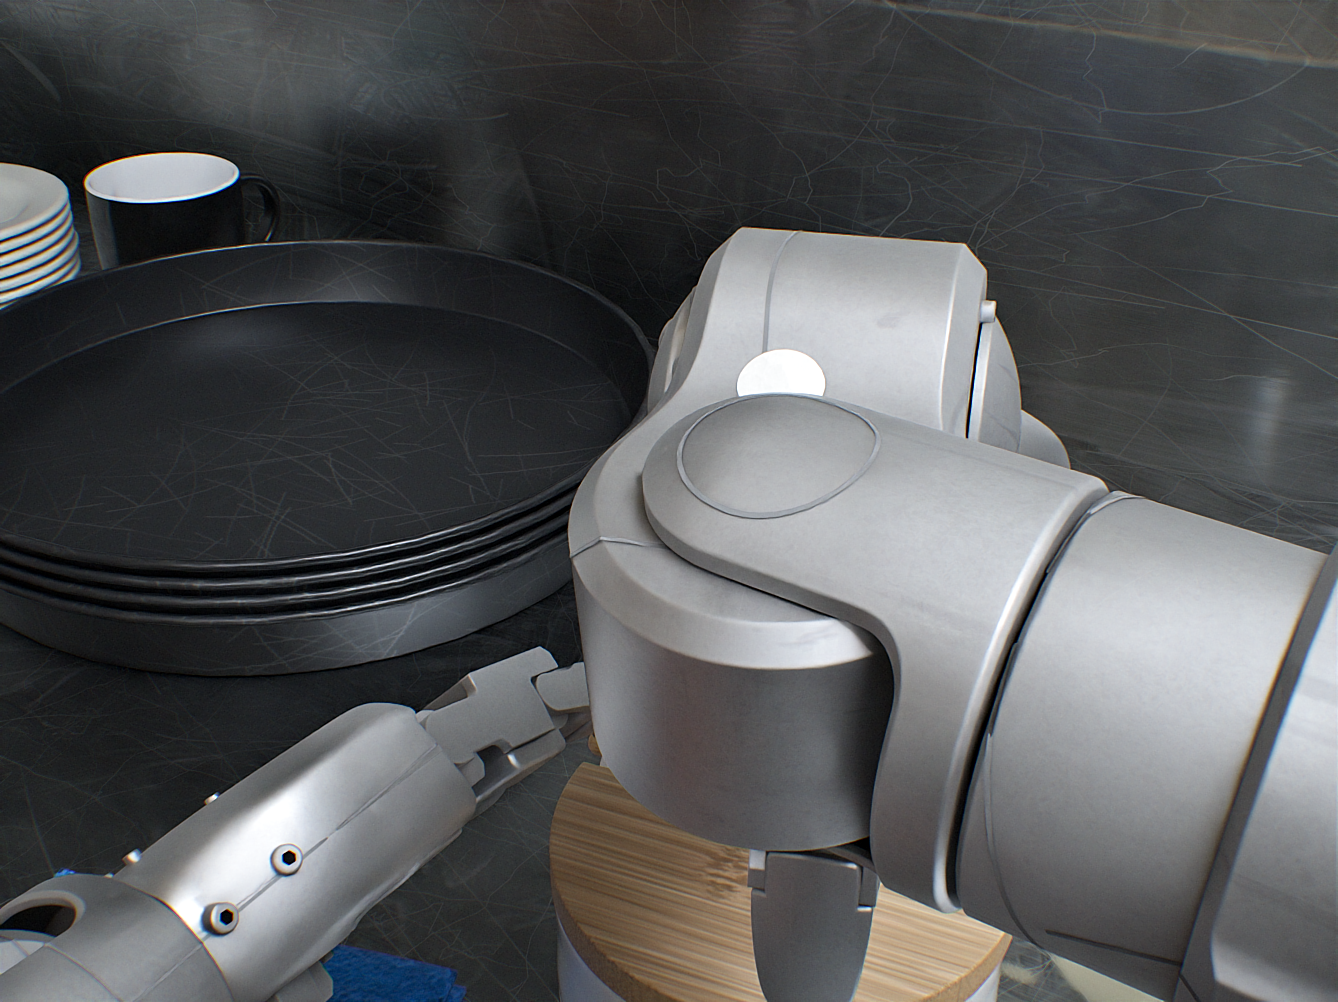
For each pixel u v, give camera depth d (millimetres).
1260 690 168
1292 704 162
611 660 203
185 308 906
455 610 670
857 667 189
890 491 191
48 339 849
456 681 659
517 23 902
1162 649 173
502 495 740
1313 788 158
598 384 846
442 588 653
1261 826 160
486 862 566
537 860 568
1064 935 183
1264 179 743
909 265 233
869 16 800
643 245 929
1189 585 177
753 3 827
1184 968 172
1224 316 781
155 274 892
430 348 881
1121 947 179
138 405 811
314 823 324
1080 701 173
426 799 345
